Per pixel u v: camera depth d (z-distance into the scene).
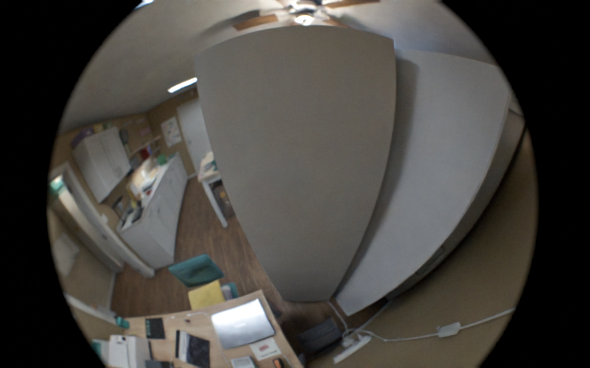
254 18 0.427
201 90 0.228
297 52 0.184
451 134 0.158
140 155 1.779
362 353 0.400
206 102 0.251
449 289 0.259
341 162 0.344
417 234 0.340
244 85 0.234
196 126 2.996
